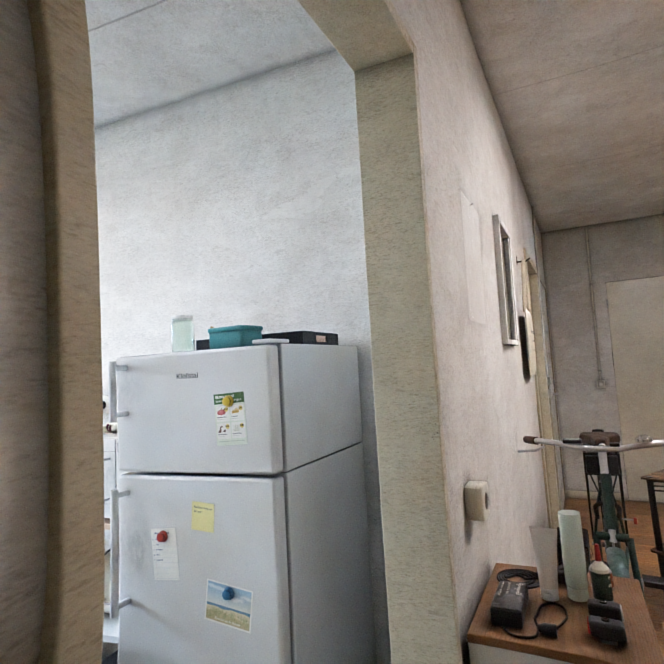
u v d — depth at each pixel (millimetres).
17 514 300
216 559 1417
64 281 324
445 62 1539
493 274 2095
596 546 1244
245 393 1404
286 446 1421
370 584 1851
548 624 1103
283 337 1706
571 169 3577
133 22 1873
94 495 330
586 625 1140
